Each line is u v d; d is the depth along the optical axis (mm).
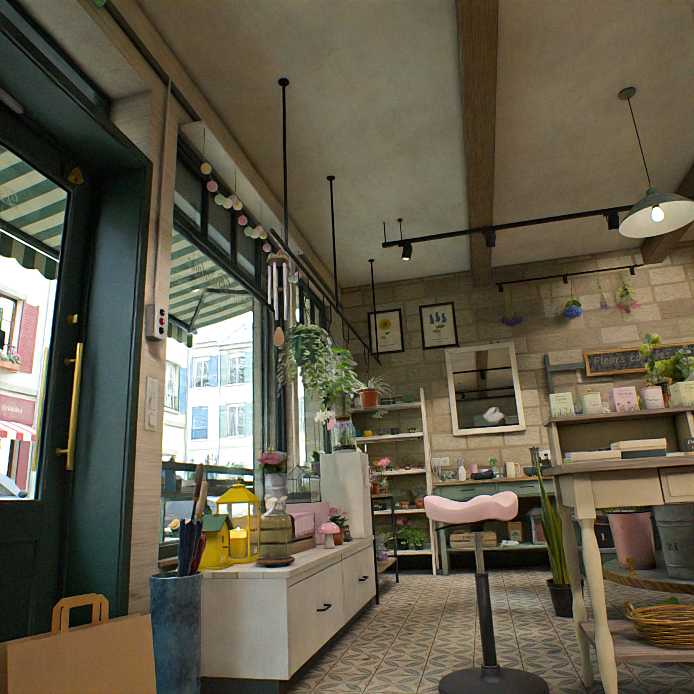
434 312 5691
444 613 3170
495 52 2603
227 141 3330
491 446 5209
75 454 2064
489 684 1825
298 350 2766
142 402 2167
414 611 3270
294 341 2717
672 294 5153
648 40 2802
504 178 4043
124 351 2131
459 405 5370
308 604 2222
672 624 1531
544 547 4462
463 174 3969
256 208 3543
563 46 2828
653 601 3120
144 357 2216
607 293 5310
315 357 2676
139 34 2442
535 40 2783
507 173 3980
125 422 2046
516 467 5103
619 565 2563
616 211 4129
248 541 2358
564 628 2668
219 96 3076
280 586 2015
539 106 3282
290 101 3147
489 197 3924
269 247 3455
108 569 1907
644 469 1624
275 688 1924
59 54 2218
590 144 3674
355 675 2146
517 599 3444
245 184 3266
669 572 2244
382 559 3942
